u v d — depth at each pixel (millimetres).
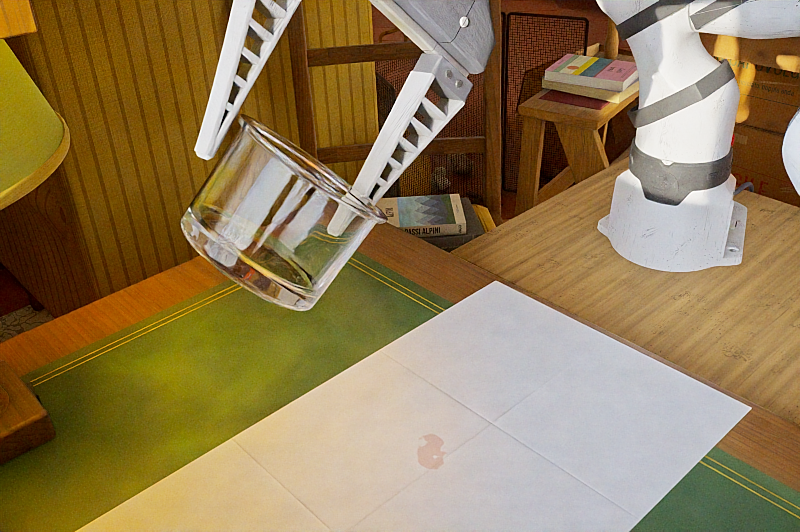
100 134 1422
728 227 975
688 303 931
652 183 954
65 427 679
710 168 929
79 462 644
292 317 803
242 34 371
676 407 669
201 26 1479
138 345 774
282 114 1679
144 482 623
